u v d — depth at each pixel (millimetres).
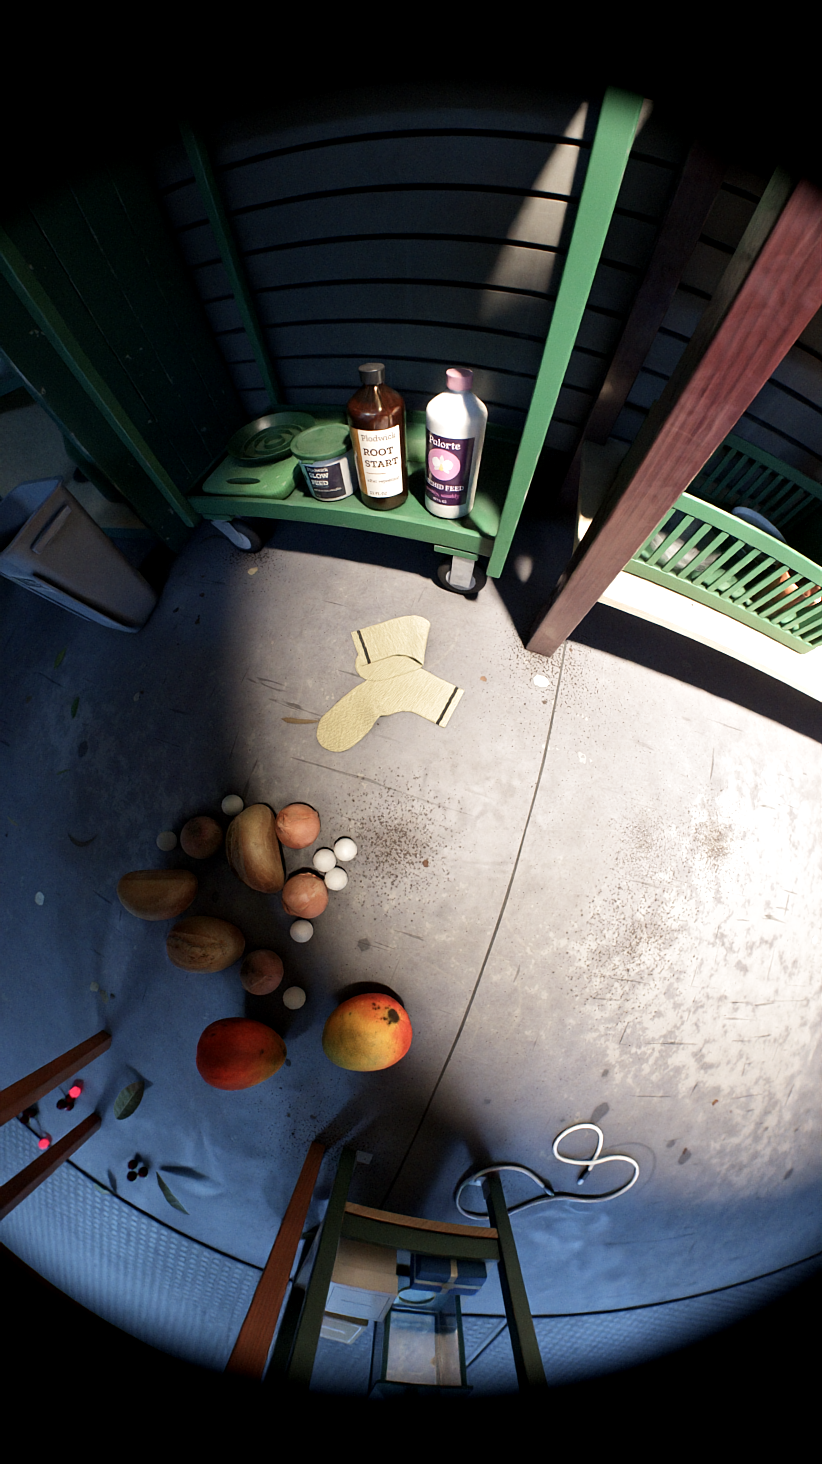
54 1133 318
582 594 413
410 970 468
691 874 494
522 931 482
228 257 280
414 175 178
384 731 568
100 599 499
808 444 338
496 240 258
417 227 254
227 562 674
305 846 479
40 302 134
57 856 504
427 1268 189
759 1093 353
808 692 385
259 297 382
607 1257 255
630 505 264
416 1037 437
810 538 367
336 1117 391
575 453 548
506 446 572
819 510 342
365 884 505
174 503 494
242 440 542
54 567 383
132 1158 328
